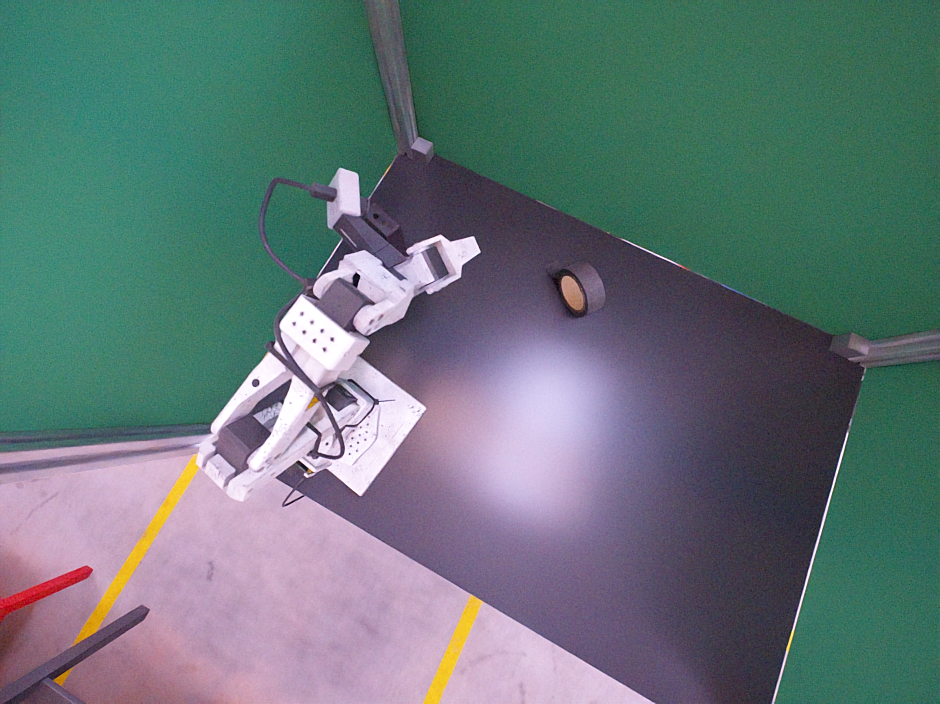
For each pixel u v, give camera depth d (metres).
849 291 0.441
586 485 0.478
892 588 0.376
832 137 0.306
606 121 0.393
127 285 0.291
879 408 0.470
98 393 0.312
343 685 1.155
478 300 0.536
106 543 1.248
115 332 0.300
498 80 0.412
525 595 0.450
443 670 1.163
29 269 0.229
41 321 0.248
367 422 0.469
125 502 1.278
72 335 0.271
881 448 0.446
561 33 0.336
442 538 0.464
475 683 1.156
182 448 0.407
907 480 0.407
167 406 0.391
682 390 0.506
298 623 1.194
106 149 0.237
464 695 1.148
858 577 0.406
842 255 0.401
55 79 0.201
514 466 0.484
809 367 0.513
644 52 0.317
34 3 0.182
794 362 0.515
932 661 0.327
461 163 0.582
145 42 0.229
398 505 0.473
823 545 0.455
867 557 0.407
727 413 0.499
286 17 0.307
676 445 0.490
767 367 0.513
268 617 1.198
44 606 1.206
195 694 1.150
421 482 0.480
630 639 0.439
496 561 0.458
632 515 0.470
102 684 1.157
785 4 0.250
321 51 0.357
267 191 0.235
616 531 0.466
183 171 0.289
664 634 0.440
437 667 1.165
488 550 0.461
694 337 0.523
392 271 0.280
